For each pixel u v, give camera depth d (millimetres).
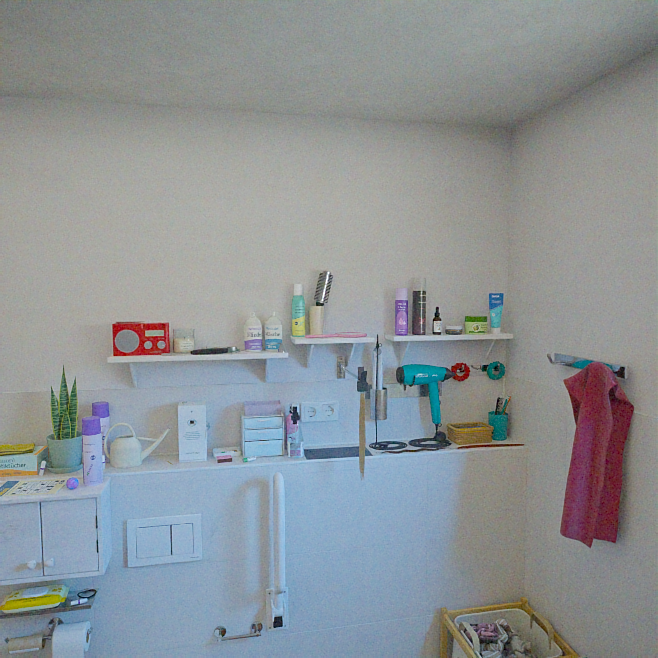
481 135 2188
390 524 2027
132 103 1908
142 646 1873
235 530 1908
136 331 1880
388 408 2186
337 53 1508
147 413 1996
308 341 1961
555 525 1952
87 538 1674
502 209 2231
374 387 2105
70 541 1664
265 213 2037
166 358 1871
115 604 1843
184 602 1891
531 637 2031
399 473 2018
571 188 1846
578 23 1341
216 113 1974
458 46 1467
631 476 1587
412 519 2043
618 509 1589
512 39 1426
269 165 2027
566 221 1876
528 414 2110
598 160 1714
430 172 2156
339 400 2142
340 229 2100
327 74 1655
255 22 1332
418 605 2076
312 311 2048
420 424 2220
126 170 1927
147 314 1979
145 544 1834
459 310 2227
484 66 1598
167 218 1967
